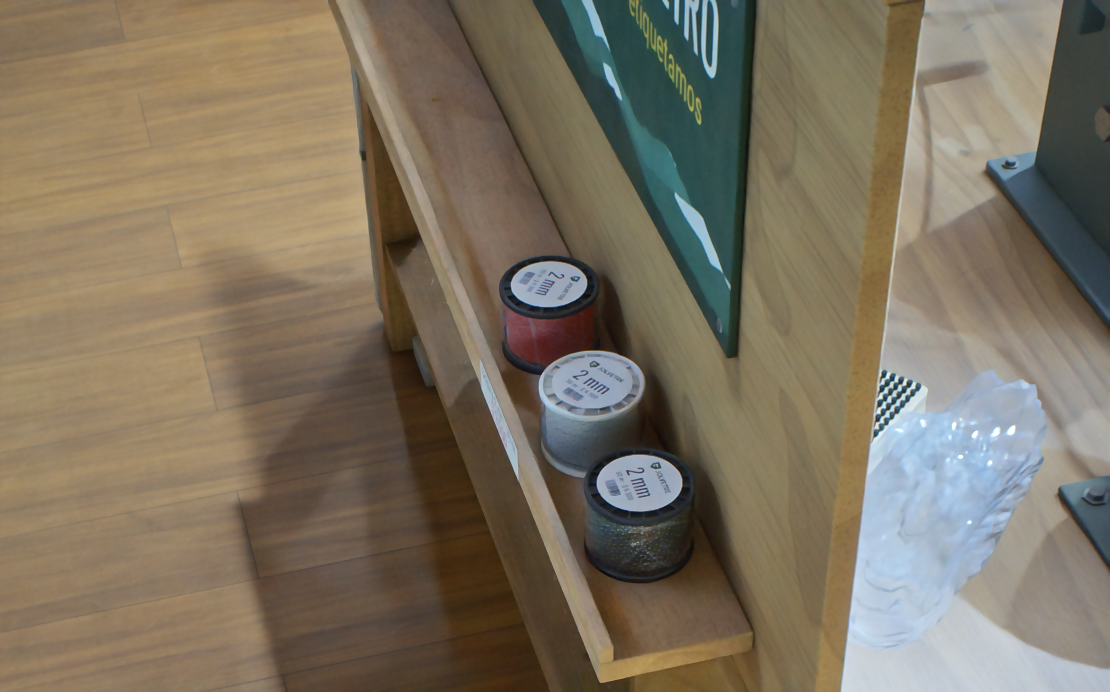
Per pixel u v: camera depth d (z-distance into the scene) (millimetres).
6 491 2903
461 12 1820
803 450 1114
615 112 1333
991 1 1937
